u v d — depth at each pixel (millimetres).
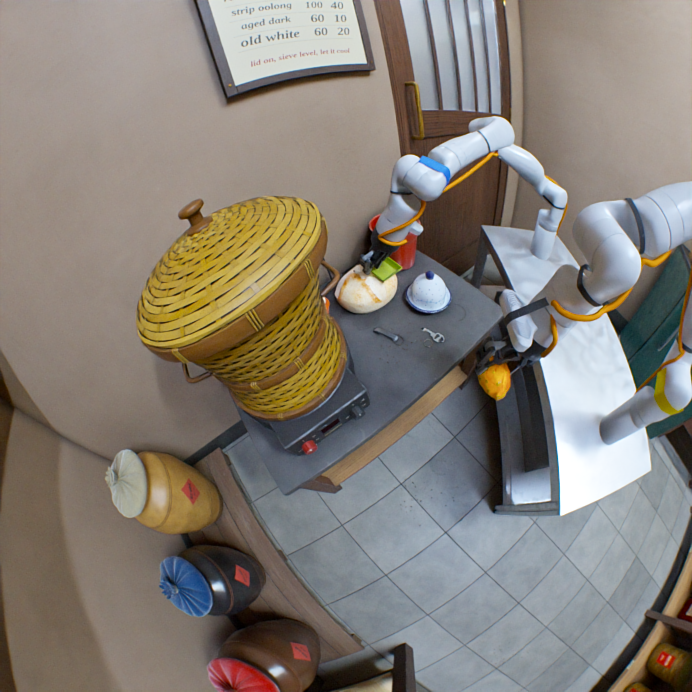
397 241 558
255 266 263
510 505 643
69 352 382
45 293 257
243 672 172
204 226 288
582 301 201
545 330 271
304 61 307
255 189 534
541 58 351
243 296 254
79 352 411
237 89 294
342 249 843
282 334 347
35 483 196
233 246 272
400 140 644
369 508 902
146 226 406
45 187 136
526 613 406
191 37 129
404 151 685
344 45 299
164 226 441
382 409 606
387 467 992
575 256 1152
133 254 421
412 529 819
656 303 537
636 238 126
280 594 642
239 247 273
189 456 1001
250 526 840
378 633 528
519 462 749
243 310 252
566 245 1176
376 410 607
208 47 174
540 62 379
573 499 355
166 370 682
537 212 1238
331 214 723
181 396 783
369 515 885
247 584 517
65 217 222
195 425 913
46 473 263
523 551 623
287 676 210
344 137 554
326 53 307
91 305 392
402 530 824
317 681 323
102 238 333
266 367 389
